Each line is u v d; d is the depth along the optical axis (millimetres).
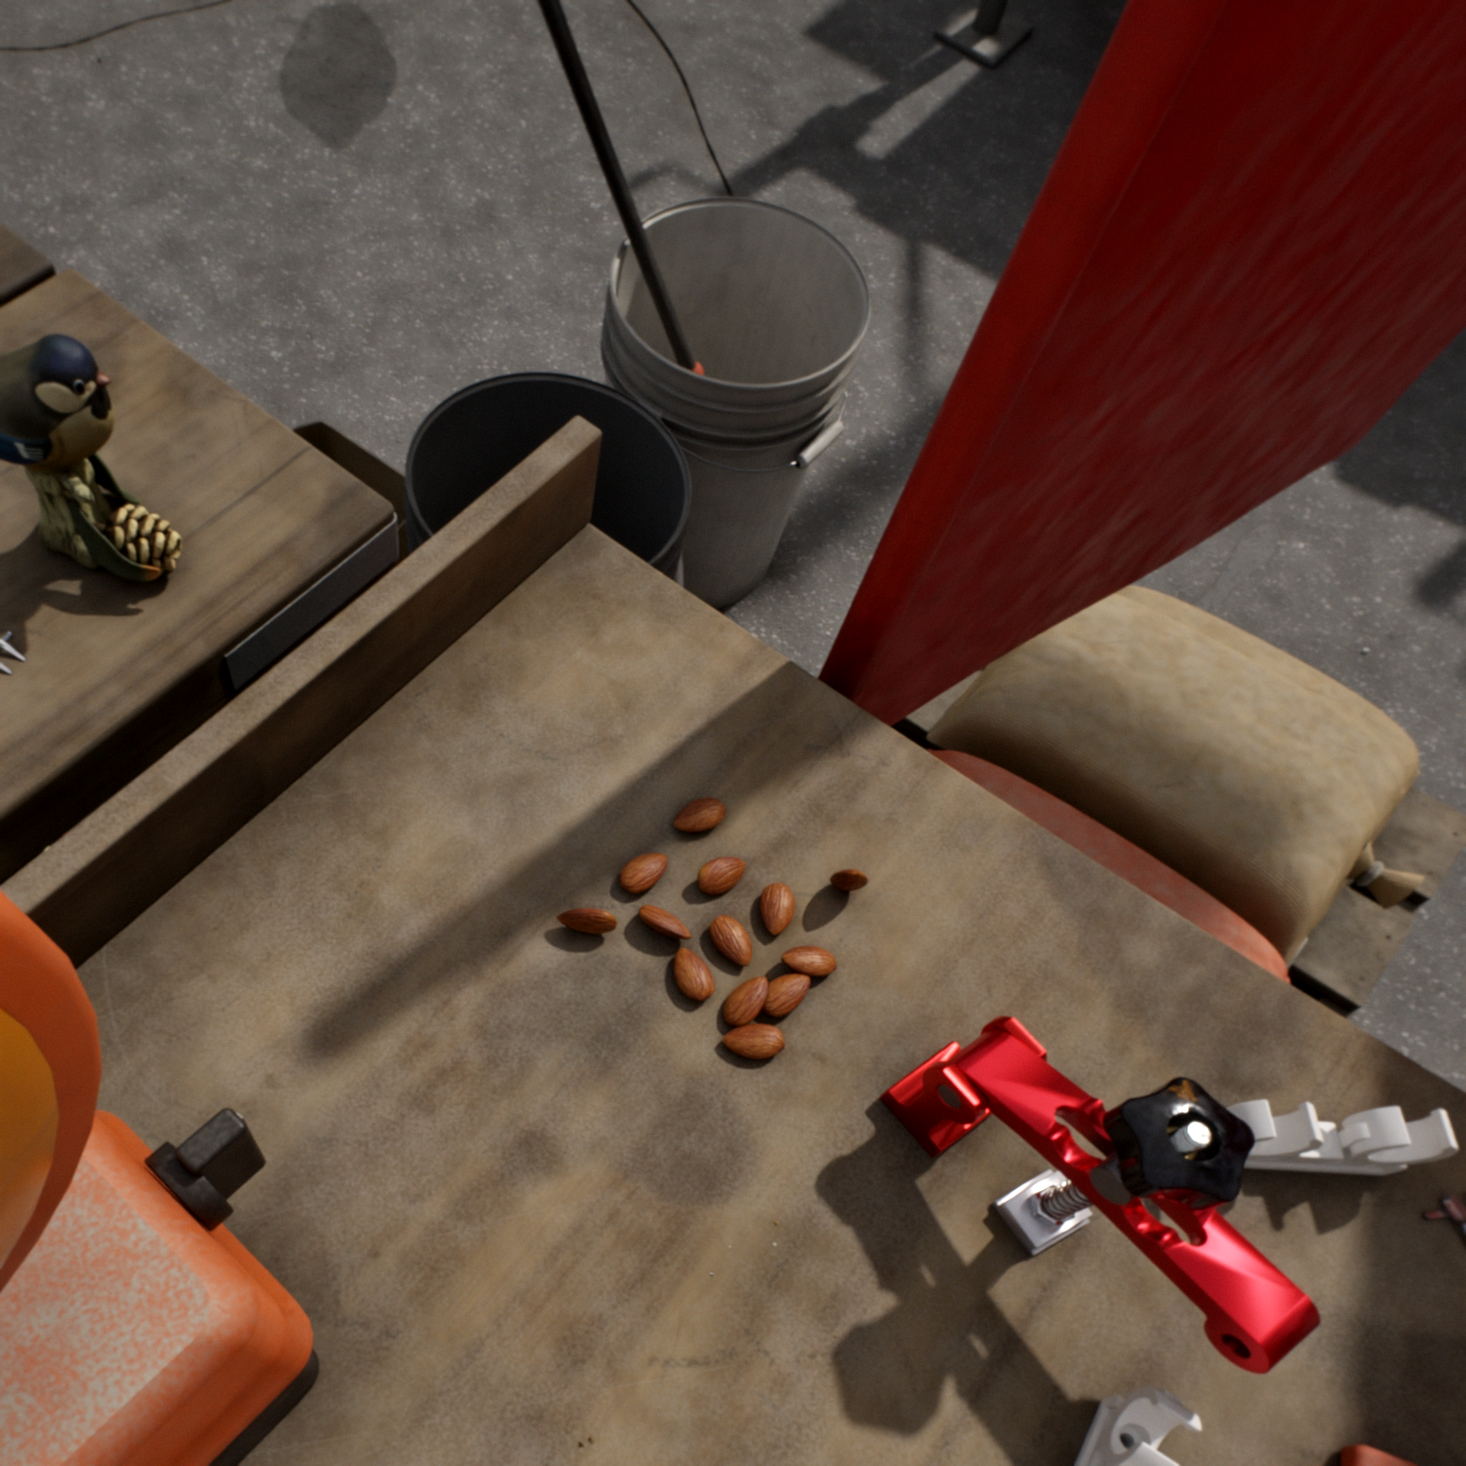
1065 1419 410
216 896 465
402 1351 401
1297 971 1351
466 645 525
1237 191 425
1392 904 1239
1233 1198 345
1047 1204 425
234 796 458
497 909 473
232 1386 295
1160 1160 346
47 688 569
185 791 430
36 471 554
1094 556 637
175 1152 294
